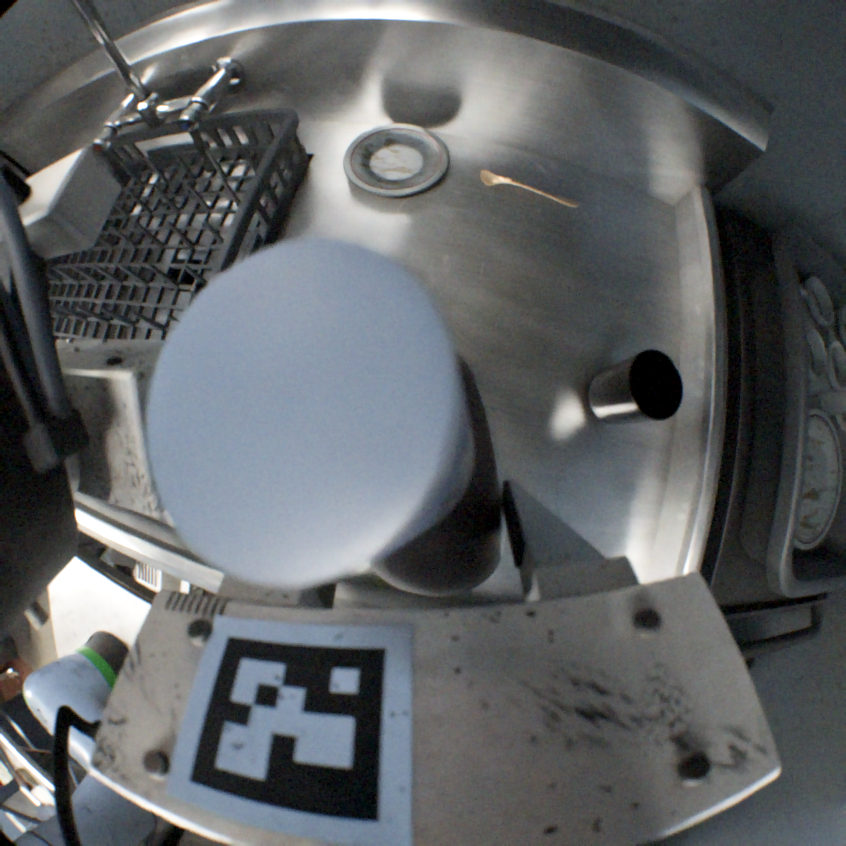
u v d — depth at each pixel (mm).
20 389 54
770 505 365
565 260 463
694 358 427
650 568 435
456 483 54
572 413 448
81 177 59
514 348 450
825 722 260
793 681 411
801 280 416
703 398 400
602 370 431
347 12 254
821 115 174
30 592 58
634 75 272
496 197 465
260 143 426
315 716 51
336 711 52
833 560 383
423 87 380
